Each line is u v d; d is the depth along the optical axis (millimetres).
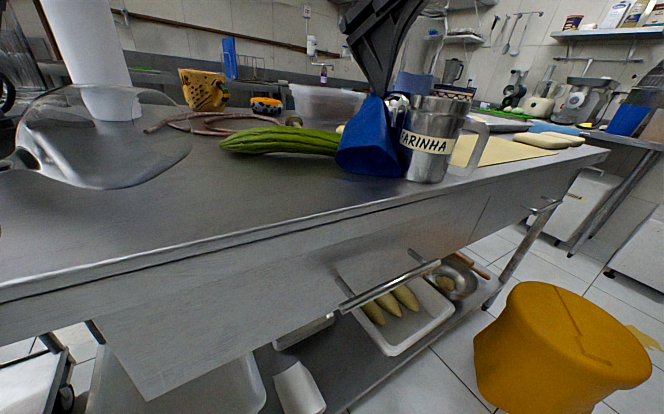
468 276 1069
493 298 1198
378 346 783
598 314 797
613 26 1733
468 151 496
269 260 198
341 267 278
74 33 330
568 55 2048
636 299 1487
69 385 738
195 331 203
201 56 1833
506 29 2371
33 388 608
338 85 2543
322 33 2228
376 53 319
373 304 872
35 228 148
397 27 283
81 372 815
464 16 2660
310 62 2293
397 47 313
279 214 197
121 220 165
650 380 1034
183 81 498
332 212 212
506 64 2427
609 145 1958
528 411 797
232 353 244
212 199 205
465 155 460
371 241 286
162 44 1687
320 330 818
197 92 504
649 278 1482
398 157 313
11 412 565
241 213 191
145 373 195
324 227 215
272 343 733
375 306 868
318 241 220
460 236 443
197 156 291
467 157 448
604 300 1444
